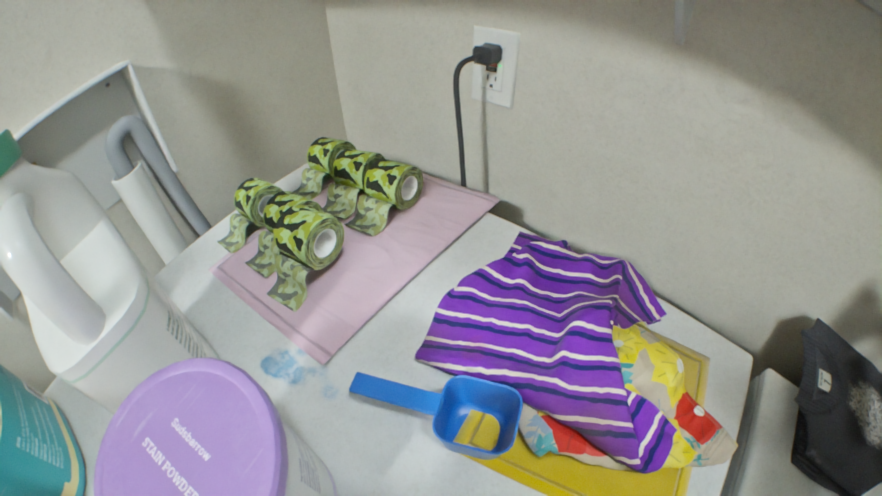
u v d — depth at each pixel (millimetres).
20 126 196
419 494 273
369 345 344
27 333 321
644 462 269
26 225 104
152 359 200
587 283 369
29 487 177
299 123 585
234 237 427
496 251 412
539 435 278
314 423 302
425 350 330
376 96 573
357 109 622
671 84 312
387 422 304
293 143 602
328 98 600
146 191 375
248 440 160
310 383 322
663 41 279
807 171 272
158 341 202
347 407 310
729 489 290
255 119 506
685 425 297
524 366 304
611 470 281
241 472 152
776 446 287
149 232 416
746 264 406
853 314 325
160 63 316
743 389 321
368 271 386
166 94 354
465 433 297
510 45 380
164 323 208
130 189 353
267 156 572
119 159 322
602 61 339
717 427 289
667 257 486
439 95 507
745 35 219
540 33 351
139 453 151
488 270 370
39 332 150
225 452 156
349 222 435
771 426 298
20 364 321
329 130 652
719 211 385
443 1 372
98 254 180
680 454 275
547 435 275
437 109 530
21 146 209
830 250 306
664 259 491
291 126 575
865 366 295
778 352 451
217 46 368
